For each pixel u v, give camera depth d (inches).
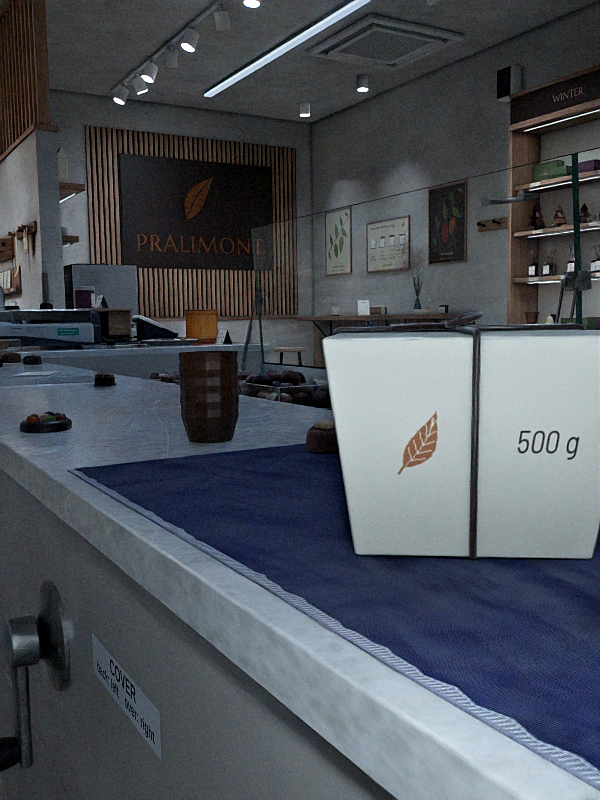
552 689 6.52
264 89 276.48
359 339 9.55
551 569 9.59
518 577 9.32
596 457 9.52
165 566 10.65
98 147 280.73
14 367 56.19
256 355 101.00
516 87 226.32
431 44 229.58
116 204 285.72
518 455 9.63
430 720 6.12
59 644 18.42
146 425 23.73
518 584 9.08
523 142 218.56
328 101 293.16
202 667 11.32
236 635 8.82
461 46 235.75
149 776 13.78
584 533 9.76
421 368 9.52
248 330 99.16
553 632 7.69
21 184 194.22
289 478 15.32
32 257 189.35
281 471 16.04
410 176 272.81
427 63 251.06
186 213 298.47
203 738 11.48
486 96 239.50
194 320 105.68
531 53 223.46
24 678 18.76
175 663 12.27
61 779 20.02
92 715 16.89
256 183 313.02
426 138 264.32
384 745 6.46
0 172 215.57
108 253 285.72
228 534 11.40
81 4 199.88
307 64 250.06
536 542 9.86
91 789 17.41
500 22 216.96
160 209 293.80
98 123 281.19
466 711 6.20
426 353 9.47
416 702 6.41
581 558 9.86
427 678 6.76
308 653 7.46
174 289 299.77
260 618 8.31
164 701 12.84
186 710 12.00
